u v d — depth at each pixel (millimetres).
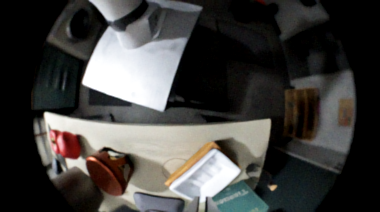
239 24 1030
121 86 263
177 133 181
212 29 963
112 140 158
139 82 273
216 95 970
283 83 1162
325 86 486
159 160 175
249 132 207
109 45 247
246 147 207
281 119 1153
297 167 487
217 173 171
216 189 148
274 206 241
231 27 1001
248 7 692
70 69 453
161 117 888
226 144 198
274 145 1111
